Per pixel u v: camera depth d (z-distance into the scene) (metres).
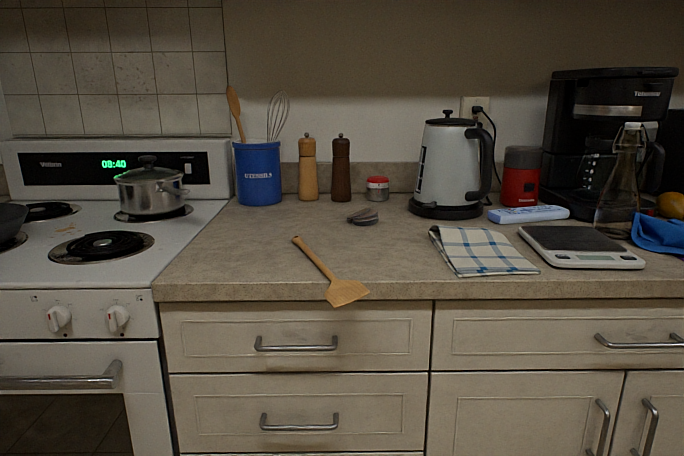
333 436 0.817
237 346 0.760
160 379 0.772
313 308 0.740
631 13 1.189
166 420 0.797
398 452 0.832
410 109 1.258
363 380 0.782
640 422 0.813
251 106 1.252
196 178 1.228
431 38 1.204
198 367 0.772
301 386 0.785
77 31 1.181
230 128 1.258
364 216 0.985
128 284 0.723
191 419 0.804
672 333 0.757
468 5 1.180
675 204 1.002
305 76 1.230
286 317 0.745
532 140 1.286
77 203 1.220
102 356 0.757
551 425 0.814
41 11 1.166
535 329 0.755
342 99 1.249
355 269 0.756
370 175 1.281
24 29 1.179
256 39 1.201
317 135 1.277
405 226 0.988
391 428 0.813
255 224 1.008
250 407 0.797
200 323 0.747
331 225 0.998
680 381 0.788
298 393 0.789
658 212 1.045
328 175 1.280
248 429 0.811
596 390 0.792
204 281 0.712
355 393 0.790
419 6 1.180
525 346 0.765
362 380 0.782
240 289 0.713
